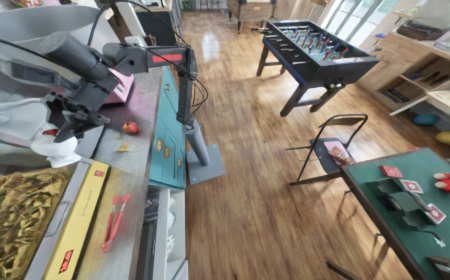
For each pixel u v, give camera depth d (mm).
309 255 1054
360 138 1744
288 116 1942
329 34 1600
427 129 1868
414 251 543
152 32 2213
